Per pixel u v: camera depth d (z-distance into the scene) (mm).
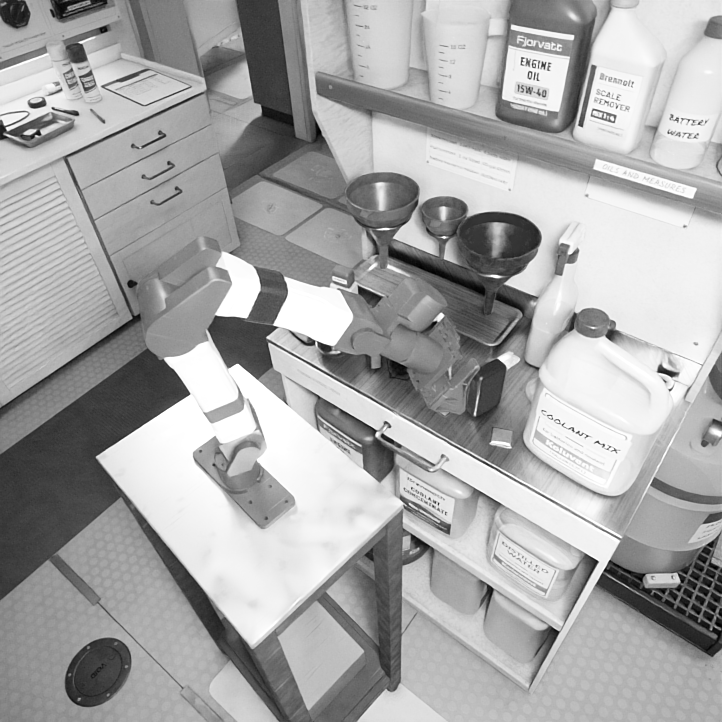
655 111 873
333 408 1435
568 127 895
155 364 2534
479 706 1610
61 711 1641
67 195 2174
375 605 1806
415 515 1450
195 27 4360
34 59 2388
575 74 821
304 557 891
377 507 944
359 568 1850
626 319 1119
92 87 2295
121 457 1029
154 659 1730
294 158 3722
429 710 1606
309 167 3634
